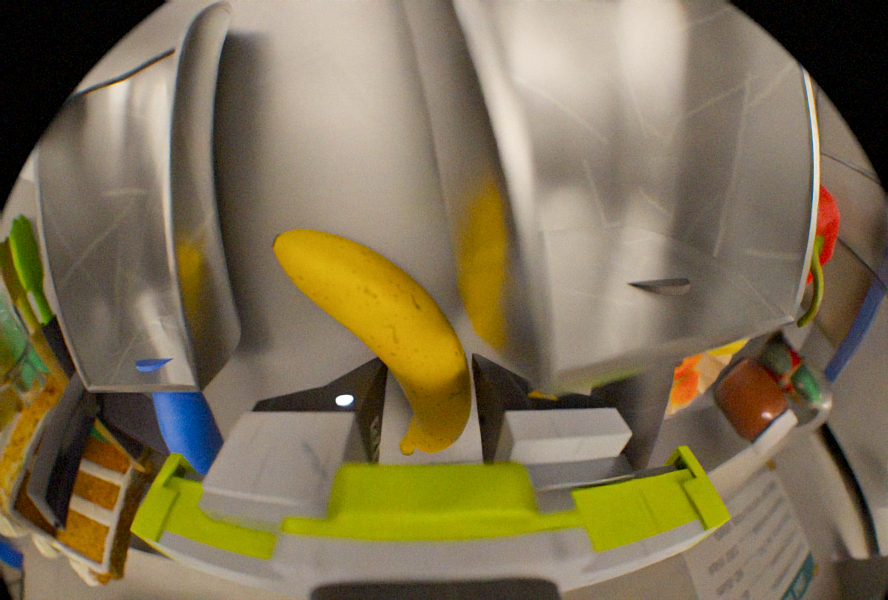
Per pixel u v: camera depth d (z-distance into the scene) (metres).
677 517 0.056
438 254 0.106
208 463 0.098
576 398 0.083
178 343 0.078
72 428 0.062
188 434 0.086
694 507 0.057
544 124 0.068
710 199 0.065
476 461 0.245
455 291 0.121
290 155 0.064
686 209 0.078
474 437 0.216
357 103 0.056
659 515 0.058
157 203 0.052
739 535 0.178
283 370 0.134
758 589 0.126
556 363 0.050
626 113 0.060
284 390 0.144
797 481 0.202
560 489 0.056
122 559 0.098
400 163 0.076
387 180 0.080
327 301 0.083
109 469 0.121
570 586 0.055
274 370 0.132
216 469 0.052
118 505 0.111
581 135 0.070
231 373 0.126
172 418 0.079
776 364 0.194
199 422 0.091
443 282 0.116
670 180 0.074
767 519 0.179
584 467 0.071
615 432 0.068
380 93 0.055
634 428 0.090
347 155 0.070
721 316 0.052
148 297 0.077
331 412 0.074
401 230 0.096
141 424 0.116
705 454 0.238
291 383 0.142
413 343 0.093
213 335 0.069
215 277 0.065
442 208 0.092
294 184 0.072
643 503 0.061
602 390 0.095
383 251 0.101
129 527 0.120
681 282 0.063
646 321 0.055
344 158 0.070
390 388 0.159
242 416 0.067
